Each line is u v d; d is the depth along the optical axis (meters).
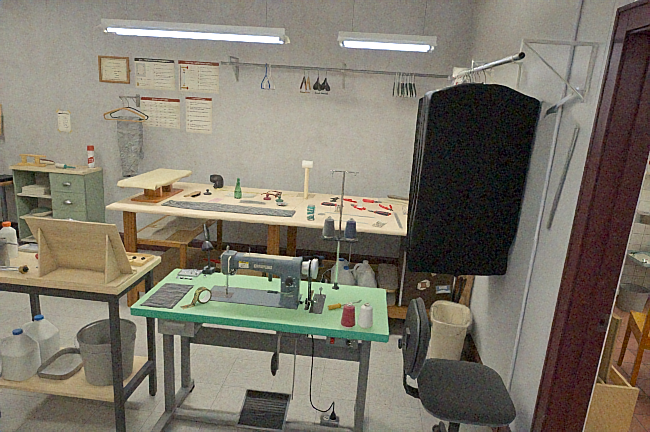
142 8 4.457
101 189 4.912
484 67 2.265
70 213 4.706
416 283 3.447
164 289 2.337
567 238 1.881
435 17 4.220
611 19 1.678
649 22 1.418
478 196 2.367
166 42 4.514
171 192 3.916
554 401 1.898
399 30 4.277
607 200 1.680
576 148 1.870
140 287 3.674
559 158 2.027
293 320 2.107
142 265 2.370
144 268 2.340
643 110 1.583
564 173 1.941
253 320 2.083
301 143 4.626
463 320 3.282
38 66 4.700
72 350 2.633
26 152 4.943
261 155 4.697
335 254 4.860
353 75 4.416
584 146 1.802
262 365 3.052
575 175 1.858
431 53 4.298
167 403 2.465
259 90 4.539
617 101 1.596
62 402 2.575
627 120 1.607
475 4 4.108
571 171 1.897
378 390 2.868
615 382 2.147
